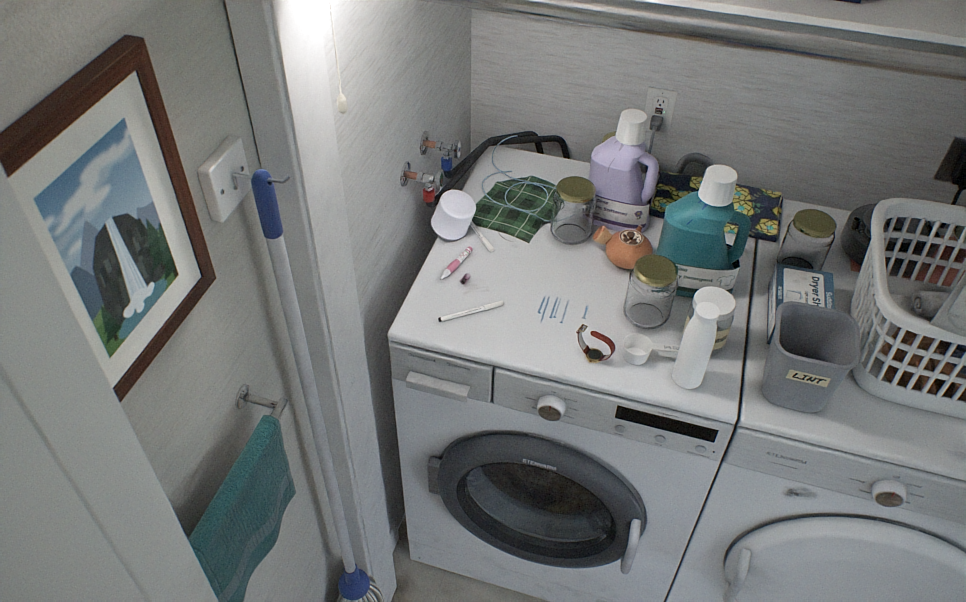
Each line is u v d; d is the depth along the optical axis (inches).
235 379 46.92
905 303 65.66
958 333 41.99
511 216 73.28
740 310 65.35
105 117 30.60
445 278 67.81
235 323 45.45
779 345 54.88
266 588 58.63
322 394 57.82
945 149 71.69
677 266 64.29
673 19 34.10
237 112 40.83
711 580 73.93
